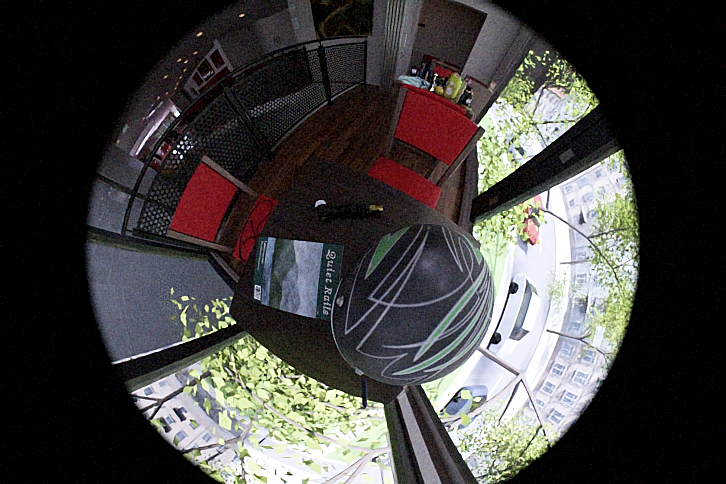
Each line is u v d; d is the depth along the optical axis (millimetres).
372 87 1652
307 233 371
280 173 1238
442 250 126
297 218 378
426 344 88
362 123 1381
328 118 1408
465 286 101
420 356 87
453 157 503
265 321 325
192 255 720
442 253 123
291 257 355
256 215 650
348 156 1269
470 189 1139
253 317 325
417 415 362
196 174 280
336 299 178
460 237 147
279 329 322
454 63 940
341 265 358
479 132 325
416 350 89
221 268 951
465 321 89
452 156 502
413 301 104
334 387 290
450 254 122
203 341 276
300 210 382
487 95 635
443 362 83
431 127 437
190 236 341
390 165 707
